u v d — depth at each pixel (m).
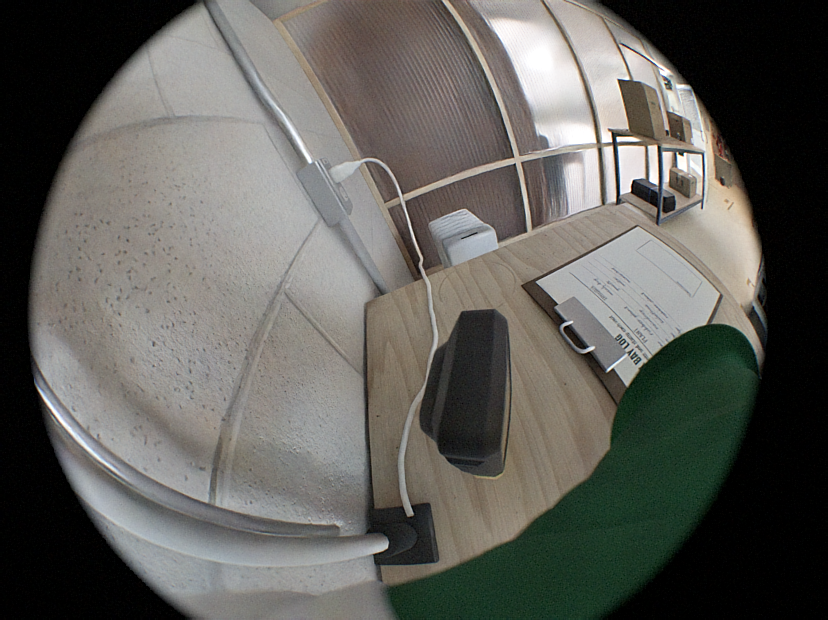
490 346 0.089
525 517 0.114
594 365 0.169
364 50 0.801
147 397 0.055
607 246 0.250
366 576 0.104
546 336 0.221
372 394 0.267
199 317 0.103
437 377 0.102
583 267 0.250
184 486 0.051
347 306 0.338
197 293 0.105
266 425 0.122
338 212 0.361
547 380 0.189
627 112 0.625
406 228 1.733
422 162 1.408
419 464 0.187
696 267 0.128
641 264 0.198
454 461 0.078
